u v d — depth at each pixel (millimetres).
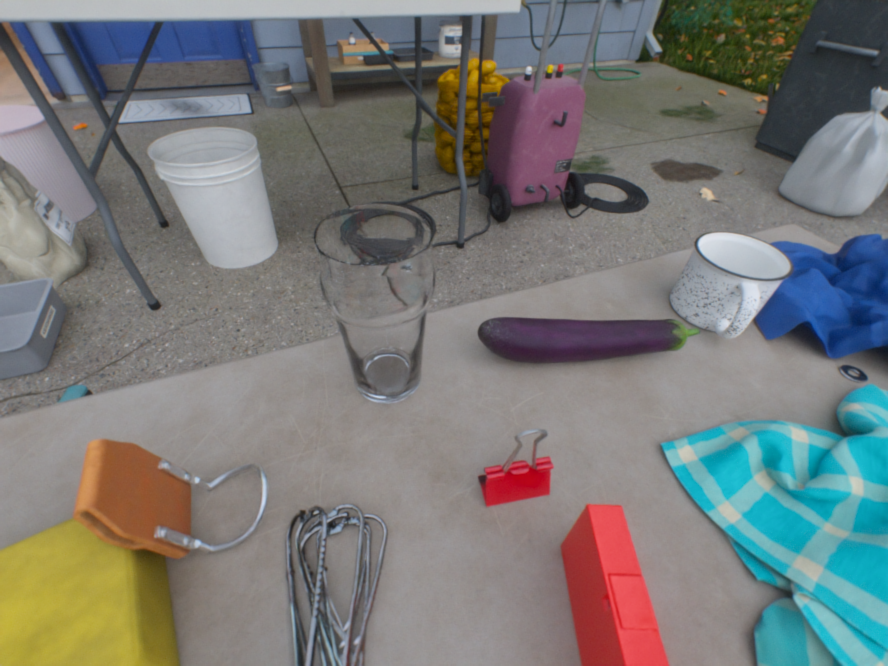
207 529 299
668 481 335
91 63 2560
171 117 2436
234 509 309
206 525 301
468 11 1023
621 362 427
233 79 2879
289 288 1357
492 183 1736
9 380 1060
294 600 264
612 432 366
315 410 373
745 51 4062
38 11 769
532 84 1444
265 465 335
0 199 1176
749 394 402
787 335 463
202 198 1232
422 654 251
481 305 485
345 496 318
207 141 1379
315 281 1388
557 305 489
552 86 1433
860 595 264
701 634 263
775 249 445
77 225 1586
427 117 2610
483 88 1715
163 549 252
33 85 899
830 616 260
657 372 418
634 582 218
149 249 1489
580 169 2106
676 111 2835
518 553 293
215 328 1215
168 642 239
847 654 249
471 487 326
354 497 318
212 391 385
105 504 225
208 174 1188
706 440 355
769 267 450
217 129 1364
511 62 3406
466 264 1485
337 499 317
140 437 350
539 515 312
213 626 259
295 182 1907
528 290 508
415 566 285
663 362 428
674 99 3037
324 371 406
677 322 410
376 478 329
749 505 321
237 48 2781
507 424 369
